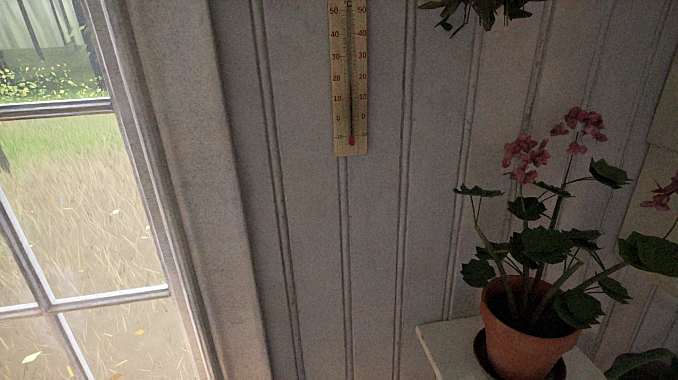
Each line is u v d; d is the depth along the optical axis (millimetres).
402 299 631
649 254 391
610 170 476
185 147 438
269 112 452
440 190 546
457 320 662
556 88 510
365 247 566
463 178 545
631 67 517
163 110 414
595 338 775
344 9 411
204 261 508
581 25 478
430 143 510
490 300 563
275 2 403
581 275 686
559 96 516
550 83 505
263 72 432
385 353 676
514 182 565
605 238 654
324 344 637
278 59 428
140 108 408
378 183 523
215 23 401
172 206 464
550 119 529
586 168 578
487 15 369
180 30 385
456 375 564
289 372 651
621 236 647
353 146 481
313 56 434
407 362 697
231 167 454
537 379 524
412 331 663
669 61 526
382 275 596
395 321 650
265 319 589
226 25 404
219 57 416
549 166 564
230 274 523
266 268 548
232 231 494
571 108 495
